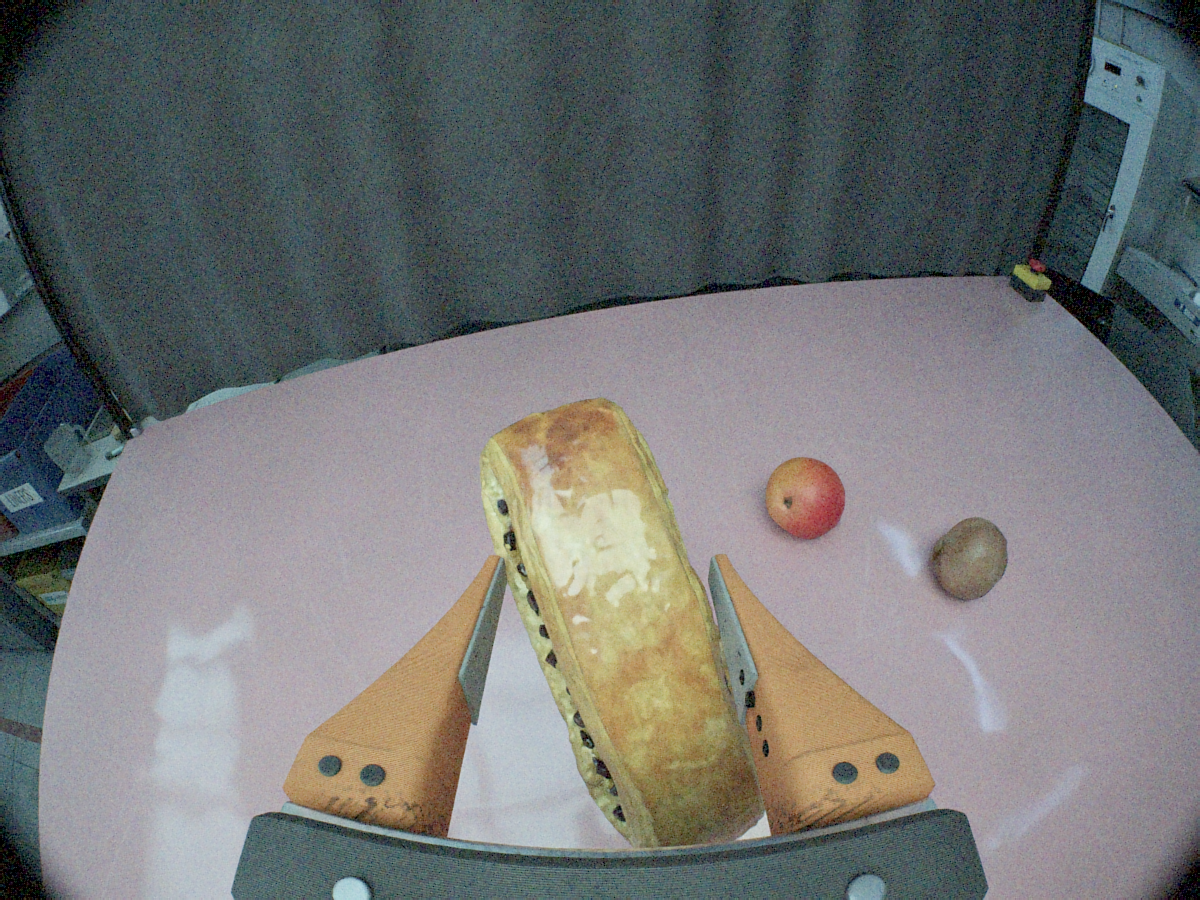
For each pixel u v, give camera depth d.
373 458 0.537
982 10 0.422
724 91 0.535
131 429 0.582
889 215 0.714
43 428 0.706
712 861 0.051
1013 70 0.493
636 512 0.127
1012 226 0.787
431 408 0.589
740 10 0.451
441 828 0.070
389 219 0.546
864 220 0.727
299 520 0.479
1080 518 0.426
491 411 0.580
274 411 0.606
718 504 0.479
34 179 0.273
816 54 0.505
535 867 0.050
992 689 0.322
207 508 0.491
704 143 0.575
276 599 0.413
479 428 0.562
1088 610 0.348
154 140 0.354
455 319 0.702
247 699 0.340
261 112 0.398
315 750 0.068
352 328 0.642
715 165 0.613
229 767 0.293
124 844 0.203
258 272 0.543
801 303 0.724
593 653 0.118
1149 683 0.270
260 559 0.444
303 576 0.432
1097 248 1.485
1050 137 0.608
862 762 0.067
